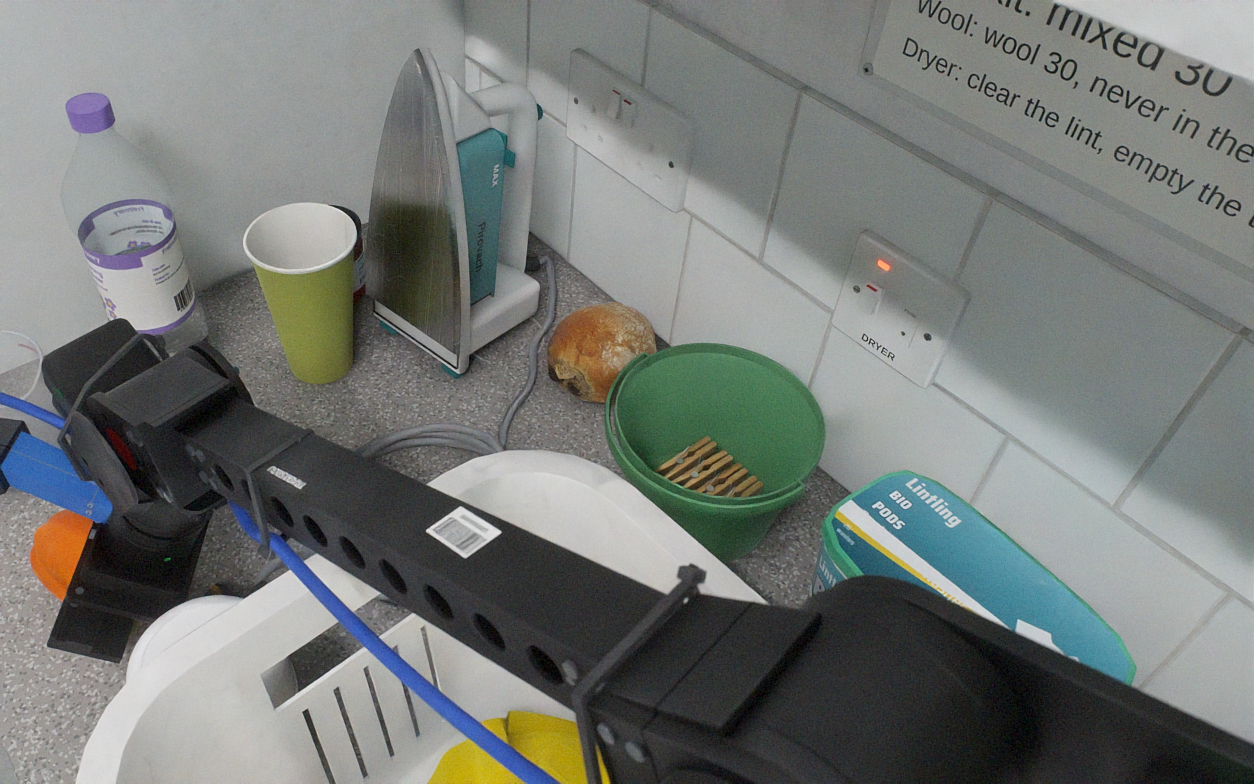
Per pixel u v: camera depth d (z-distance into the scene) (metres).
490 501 0.575
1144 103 0.513
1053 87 0.547
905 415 0.733
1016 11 0.545
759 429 0.799
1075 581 0.672
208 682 0.493
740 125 0.742
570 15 0.846
